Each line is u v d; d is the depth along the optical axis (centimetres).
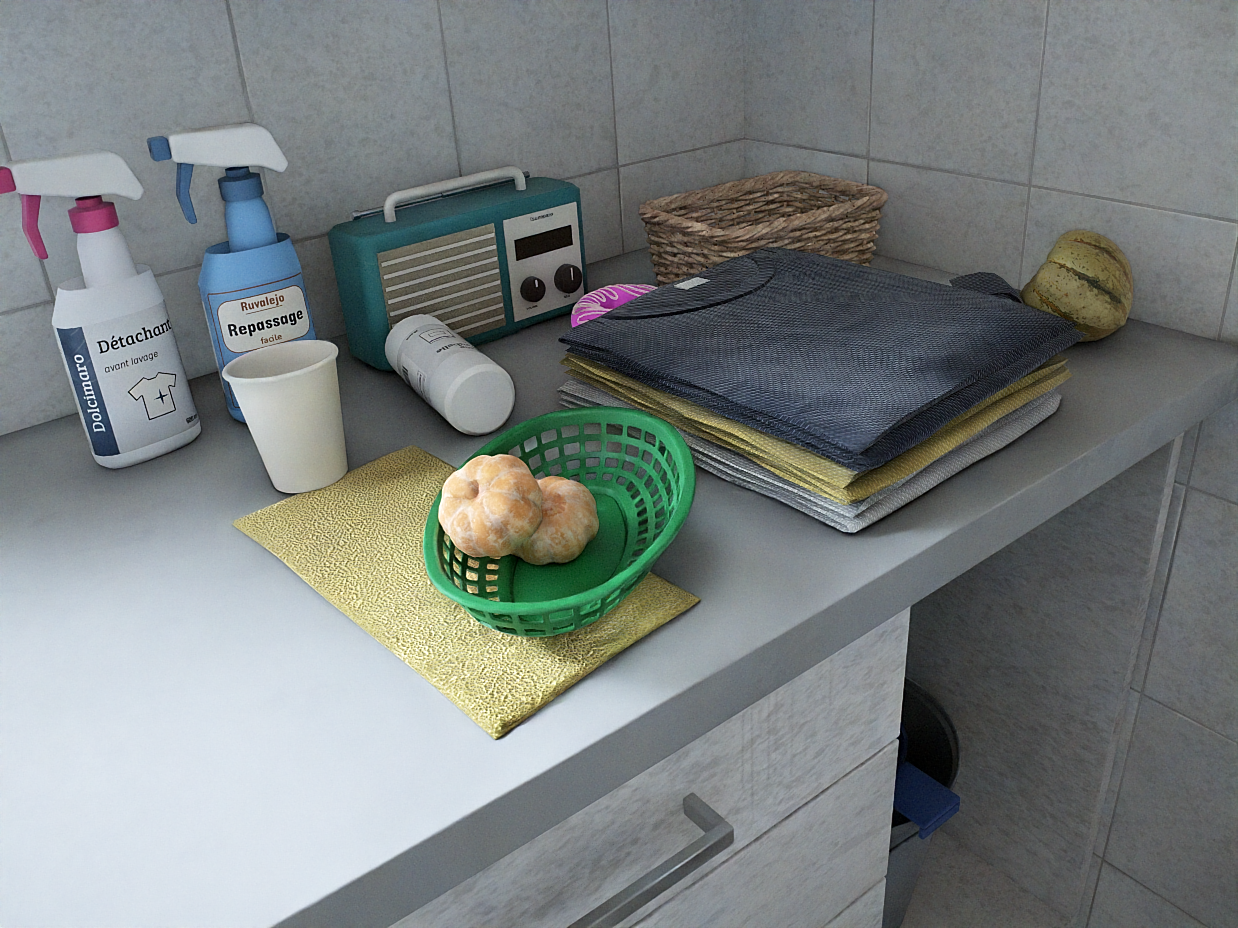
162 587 63.8
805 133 118.3
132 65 83.2
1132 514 97.3
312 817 46.1
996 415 69.8
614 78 112.2
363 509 70.4
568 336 81.2
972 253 105.6
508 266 95.7
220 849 44.7
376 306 88.8
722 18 118.3
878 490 63.4
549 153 110.4
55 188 70.4
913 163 107.8
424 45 97.9
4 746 51.5
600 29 109.0
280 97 91.4
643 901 54.5
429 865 45.3
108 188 72.8
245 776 48.7
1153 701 105.5
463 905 51.3
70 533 70.5
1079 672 108.4
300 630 58.9
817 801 69.5
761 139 124.2
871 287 81.6
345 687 54.1
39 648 58.8
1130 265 92.4
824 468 63.9
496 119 105.2
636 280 111.5
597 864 56.9
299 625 59.3
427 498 71.2
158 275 90.3
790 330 75.5
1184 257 88.1
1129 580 99.9
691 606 58.5
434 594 60.8
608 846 56.9
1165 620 101.3
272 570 64.7
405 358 84.1
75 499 75.0
